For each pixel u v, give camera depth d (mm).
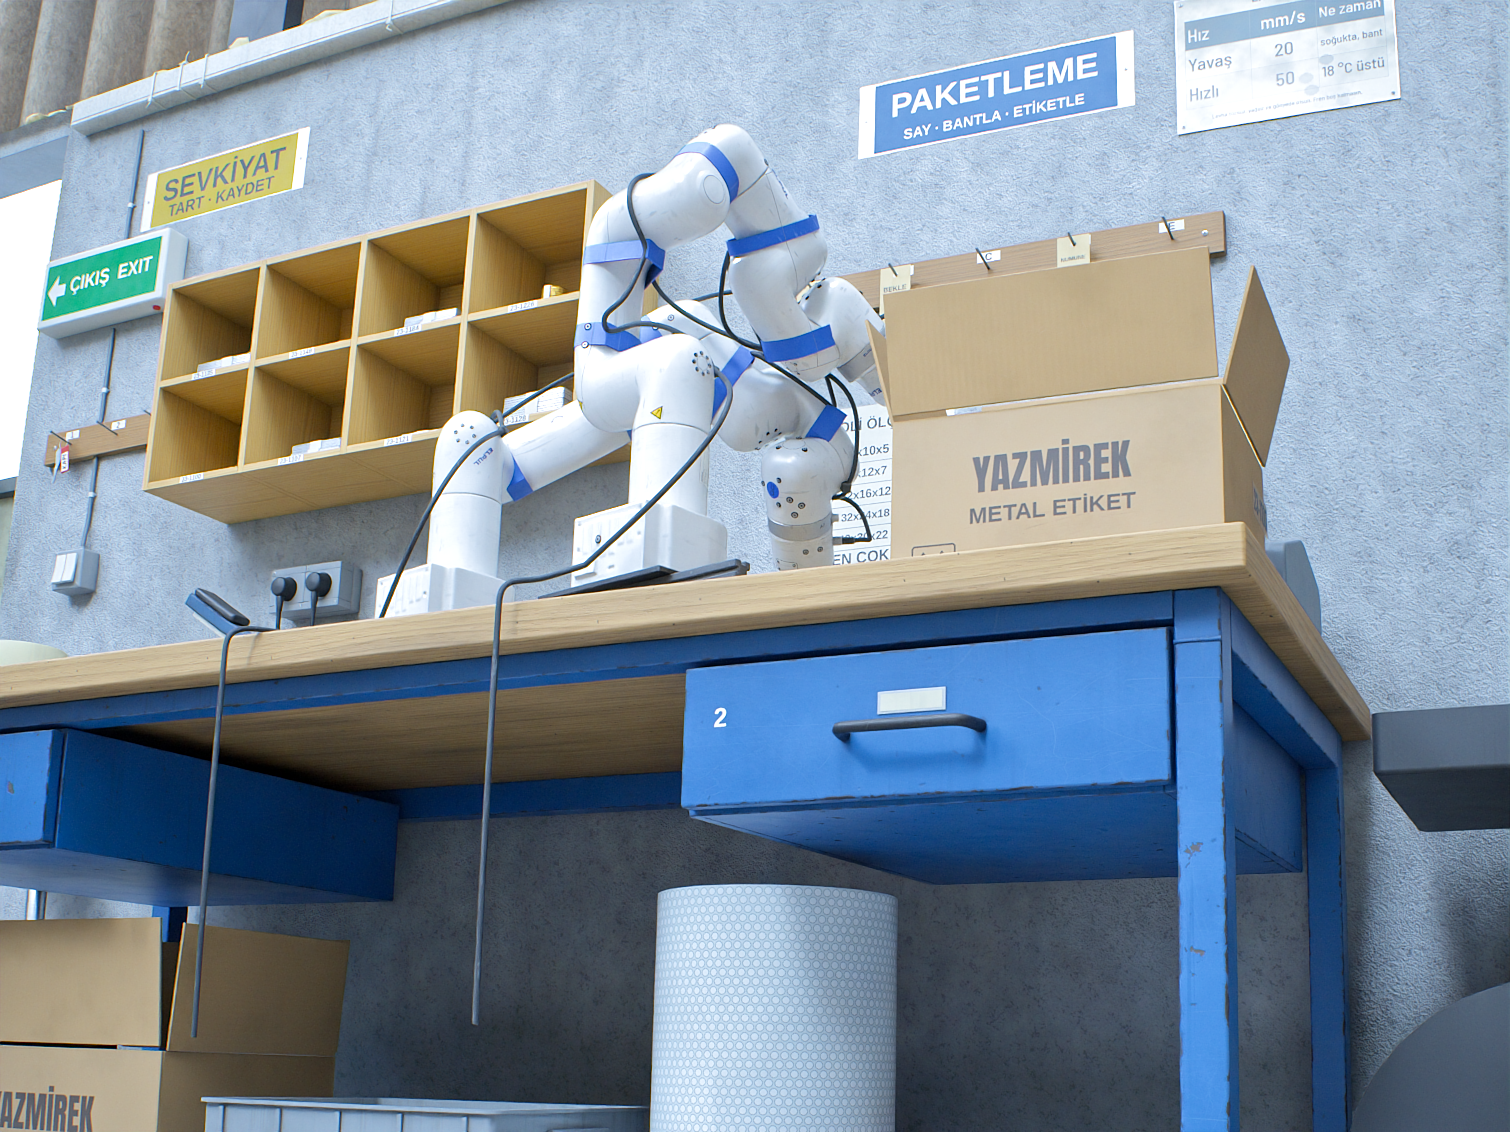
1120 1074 2076
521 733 2044
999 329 1590
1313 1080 1906
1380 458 2086
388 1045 2495
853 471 1989
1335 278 2147
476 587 1866
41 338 3089
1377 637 2049
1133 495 1537
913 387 1623
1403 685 2028
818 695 1508
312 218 2861
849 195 2448
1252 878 2057
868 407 2373
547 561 2536
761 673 1534
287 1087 2098
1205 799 1364
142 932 1932
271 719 1974
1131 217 2271
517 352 2543
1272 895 2044
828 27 2517
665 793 2290
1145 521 1529
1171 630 1416
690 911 1742
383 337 2492
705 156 1770
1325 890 1938
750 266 1853
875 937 1767
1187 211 2241
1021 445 1584
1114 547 1388
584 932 2399
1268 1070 2009
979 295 1593
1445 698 2006
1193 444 1526
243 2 3051
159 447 2659
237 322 2825
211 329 2775
